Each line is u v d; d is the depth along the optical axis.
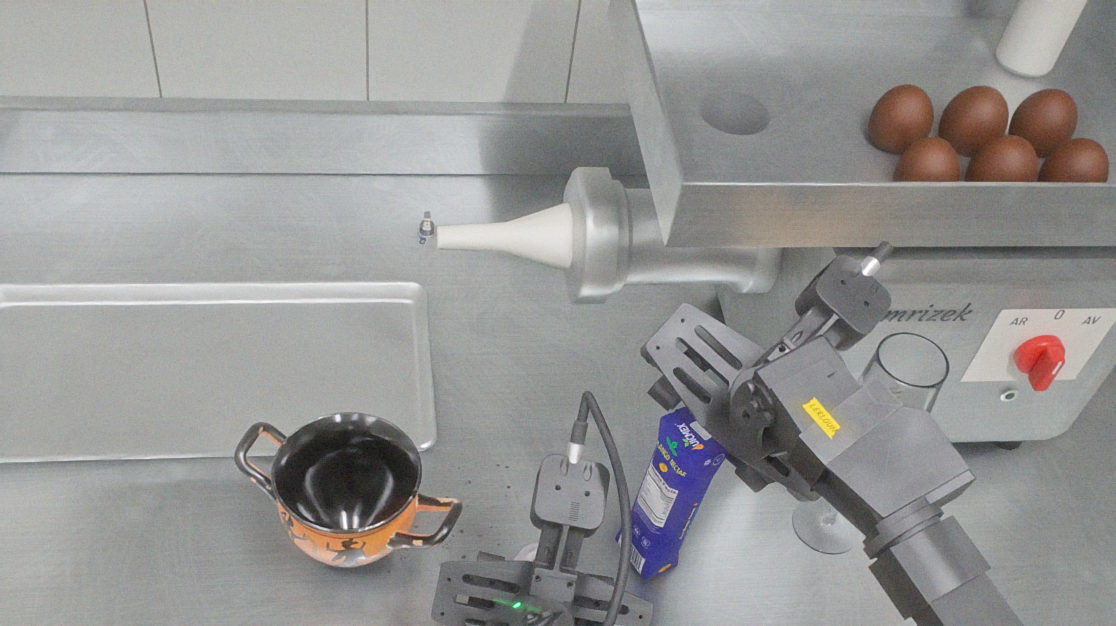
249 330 1.096
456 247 0.956
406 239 1.191
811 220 0.797
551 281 1.172
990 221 0.815
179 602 0.920
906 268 0.870
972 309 0.909
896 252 0.867
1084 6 0.992
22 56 1.121
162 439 1.011
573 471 0.797
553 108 1.213
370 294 1.129
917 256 0.868
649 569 0.958
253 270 1.145
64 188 1.191
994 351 0.951
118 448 1.002
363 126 1.196
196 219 1.181
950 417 1.017
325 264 1.159
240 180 1.222
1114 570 1.018
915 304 0.897
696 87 0.904
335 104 1.185
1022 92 0.940
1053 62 0.948
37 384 1.035
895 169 0.837
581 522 0.785
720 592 0.969
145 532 0.955
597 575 0.873
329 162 1.227
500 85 1.200
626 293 1.172
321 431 0.918
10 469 0.980
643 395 1.092
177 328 1.090
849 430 0.642
